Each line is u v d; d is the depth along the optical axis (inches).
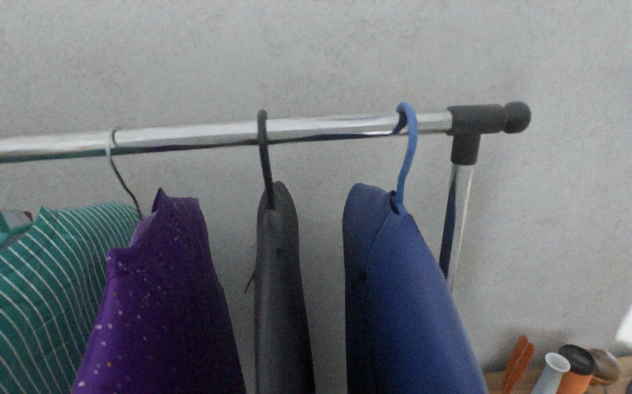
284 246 13.58
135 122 25.49
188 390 15.59
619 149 29.73
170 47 23.52
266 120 12.50
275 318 10.53
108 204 21.64
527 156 29.31
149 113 25.30
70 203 27.80
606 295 37.39
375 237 15.72
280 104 25.81
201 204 28.80
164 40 23.31
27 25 22.22
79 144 12.34
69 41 22.83
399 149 28.12
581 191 31.29
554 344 40.18
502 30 24.76
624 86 27.30
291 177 28.41
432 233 31.93
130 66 23.82
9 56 22.90
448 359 10.07
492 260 33.91
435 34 24.54
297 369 10.91
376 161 28.41
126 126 25.56
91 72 23.77
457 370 9.79
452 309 11.13
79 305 16.74
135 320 11.86
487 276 34.75
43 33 22.50
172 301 14.66
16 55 22.91
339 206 29.93
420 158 28.61
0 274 12.97
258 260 12.38
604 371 34.22
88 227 18.31
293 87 25.36
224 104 25.48
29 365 13.45
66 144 12.31
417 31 24.36
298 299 14.51
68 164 26.41
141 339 11.86
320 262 32.31
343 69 25.09
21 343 13.06
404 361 11.72
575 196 31.47
